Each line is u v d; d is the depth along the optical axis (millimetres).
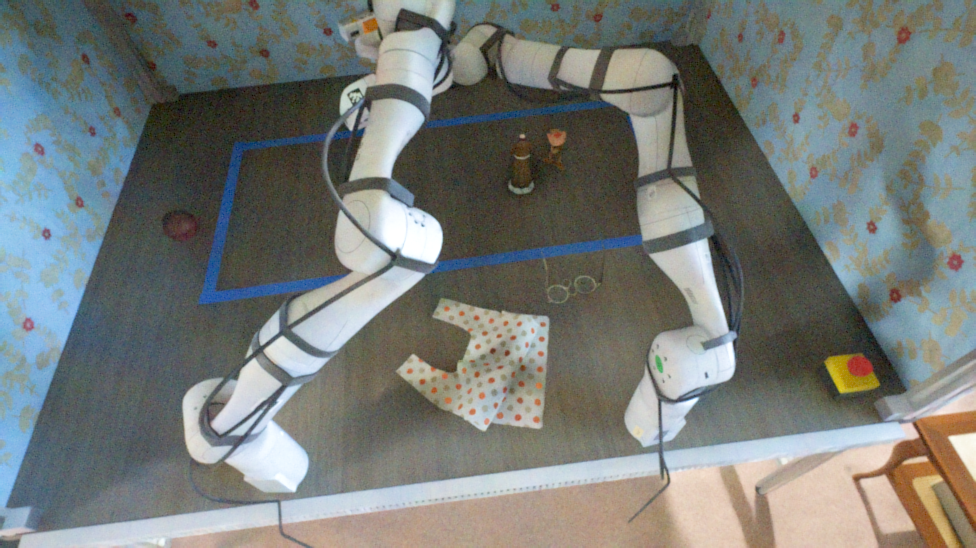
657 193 782
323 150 570
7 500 1023
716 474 1661
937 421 1319
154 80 1661
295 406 1104
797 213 1331
